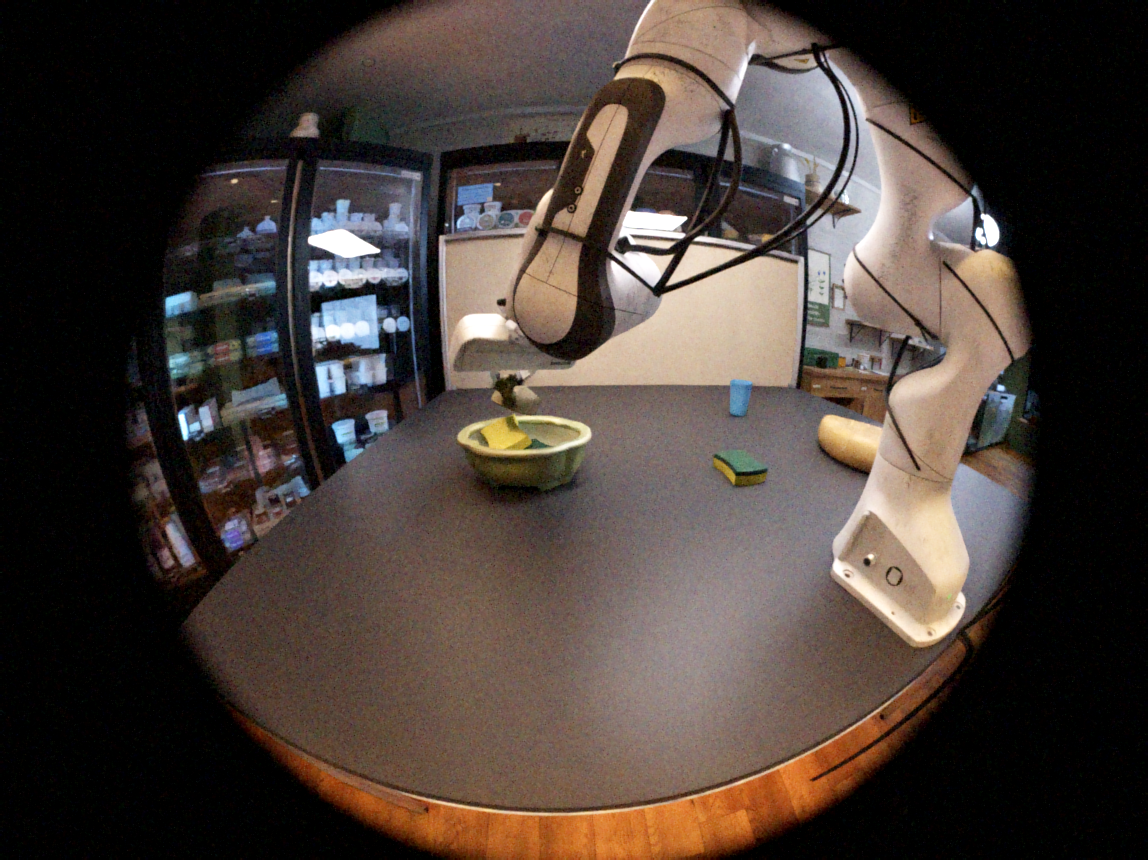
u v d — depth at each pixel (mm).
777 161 1631
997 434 2184
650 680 204
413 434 747
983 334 127
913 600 180
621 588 309
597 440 715
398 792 317
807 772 408
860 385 1887
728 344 1267
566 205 213
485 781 117
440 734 147
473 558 349
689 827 351
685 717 167
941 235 1859
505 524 418
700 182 1217
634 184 198
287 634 187
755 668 198
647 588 307
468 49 902
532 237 319
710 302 1212
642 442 702
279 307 801
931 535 185
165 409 463
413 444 684
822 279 2103
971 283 126
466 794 104
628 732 160
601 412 922
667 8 108
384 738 130
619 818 411
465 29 731
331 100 932
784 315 1242
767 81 1018
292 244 799
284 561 281
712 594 291
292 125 965
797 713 145
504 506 460
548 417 611
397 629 236
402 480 521
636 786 117
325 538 343
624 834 358
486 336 400
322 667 171
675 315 1223
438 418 873
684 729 157
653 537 391
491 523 419
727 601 278
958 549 164
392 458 608
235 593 202
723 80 151
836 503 422
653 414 903
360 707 149
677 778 119
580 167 195
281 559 283
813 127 1325
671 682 200
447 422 838
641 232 1095
